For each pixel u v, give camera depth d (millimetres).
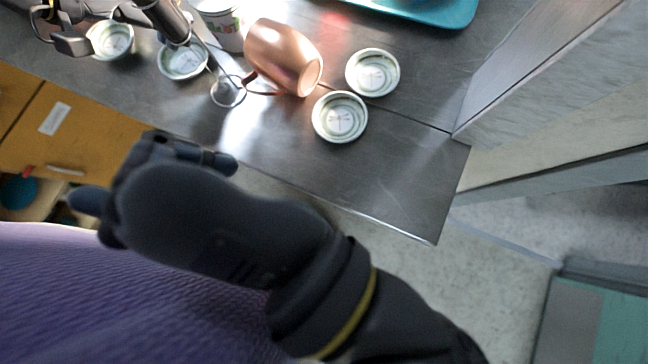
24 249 154
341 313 82
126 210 77
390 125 364
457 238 1195
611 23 148
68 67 415
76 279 129
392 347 86
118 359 73
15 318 99
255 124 376
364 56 371
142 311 111
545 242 1170
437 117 362
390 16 402
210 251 85
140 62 410
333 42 398
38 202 1017
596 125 239
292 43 296
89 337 88
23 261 138
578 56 174
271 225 88
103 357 72
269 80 331
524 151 328
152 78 402
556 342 996
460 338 100
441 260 1179
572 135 264
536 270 1148
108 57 403
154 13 229
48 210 1018
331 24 405
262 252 88
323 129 356
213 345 98
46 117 875
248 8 345
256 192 1295
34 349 88
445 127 358
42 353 86
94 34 405
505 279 1147
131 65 409
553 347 1000
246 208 86
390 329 86
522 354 1082
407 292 101
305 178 354
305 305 84
